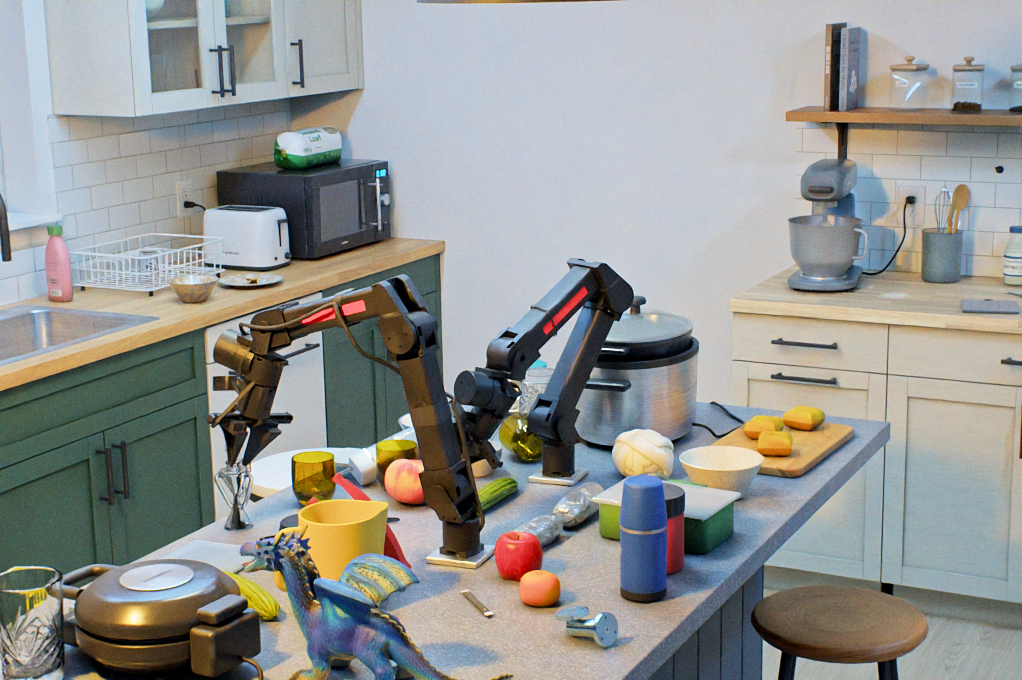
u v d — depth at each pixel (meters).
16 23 4.899
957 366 4.581
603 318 3.080
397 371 2.671
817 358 4.758
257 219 5.332
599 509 2.769
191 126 5.602
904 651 3.000
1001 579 4.656
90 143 5.166
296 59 5.571
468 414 2.973
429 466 2.652
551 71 5.608
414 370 2.626
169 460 4.675
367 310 2.639
